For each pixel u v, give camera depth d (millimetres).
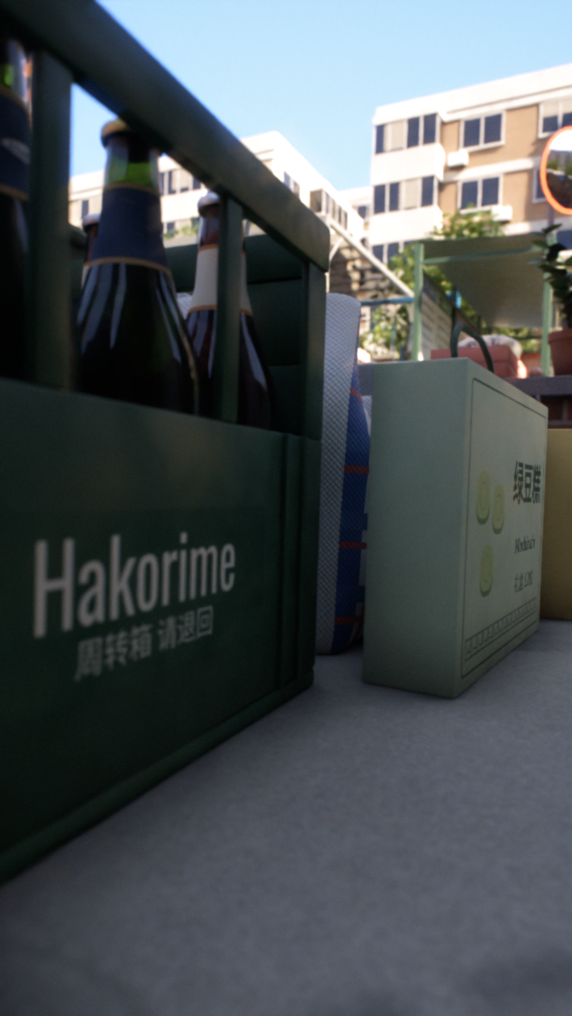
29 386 221
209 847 247
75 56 230
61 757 241
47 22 218
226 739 350
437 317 6569
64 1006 171
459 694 441
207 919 206
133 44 256
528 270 6380
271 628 391
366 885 227
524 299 7390
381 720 389
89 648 251
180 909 211
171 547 296
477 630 470
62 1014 168
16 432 216
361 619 561
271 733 363
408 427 444
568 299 1761
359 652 549
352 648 562
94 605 252
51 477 231
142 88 262
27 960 187
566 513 713
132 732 277
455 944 198
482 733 373
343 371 555
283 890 222
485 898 221
